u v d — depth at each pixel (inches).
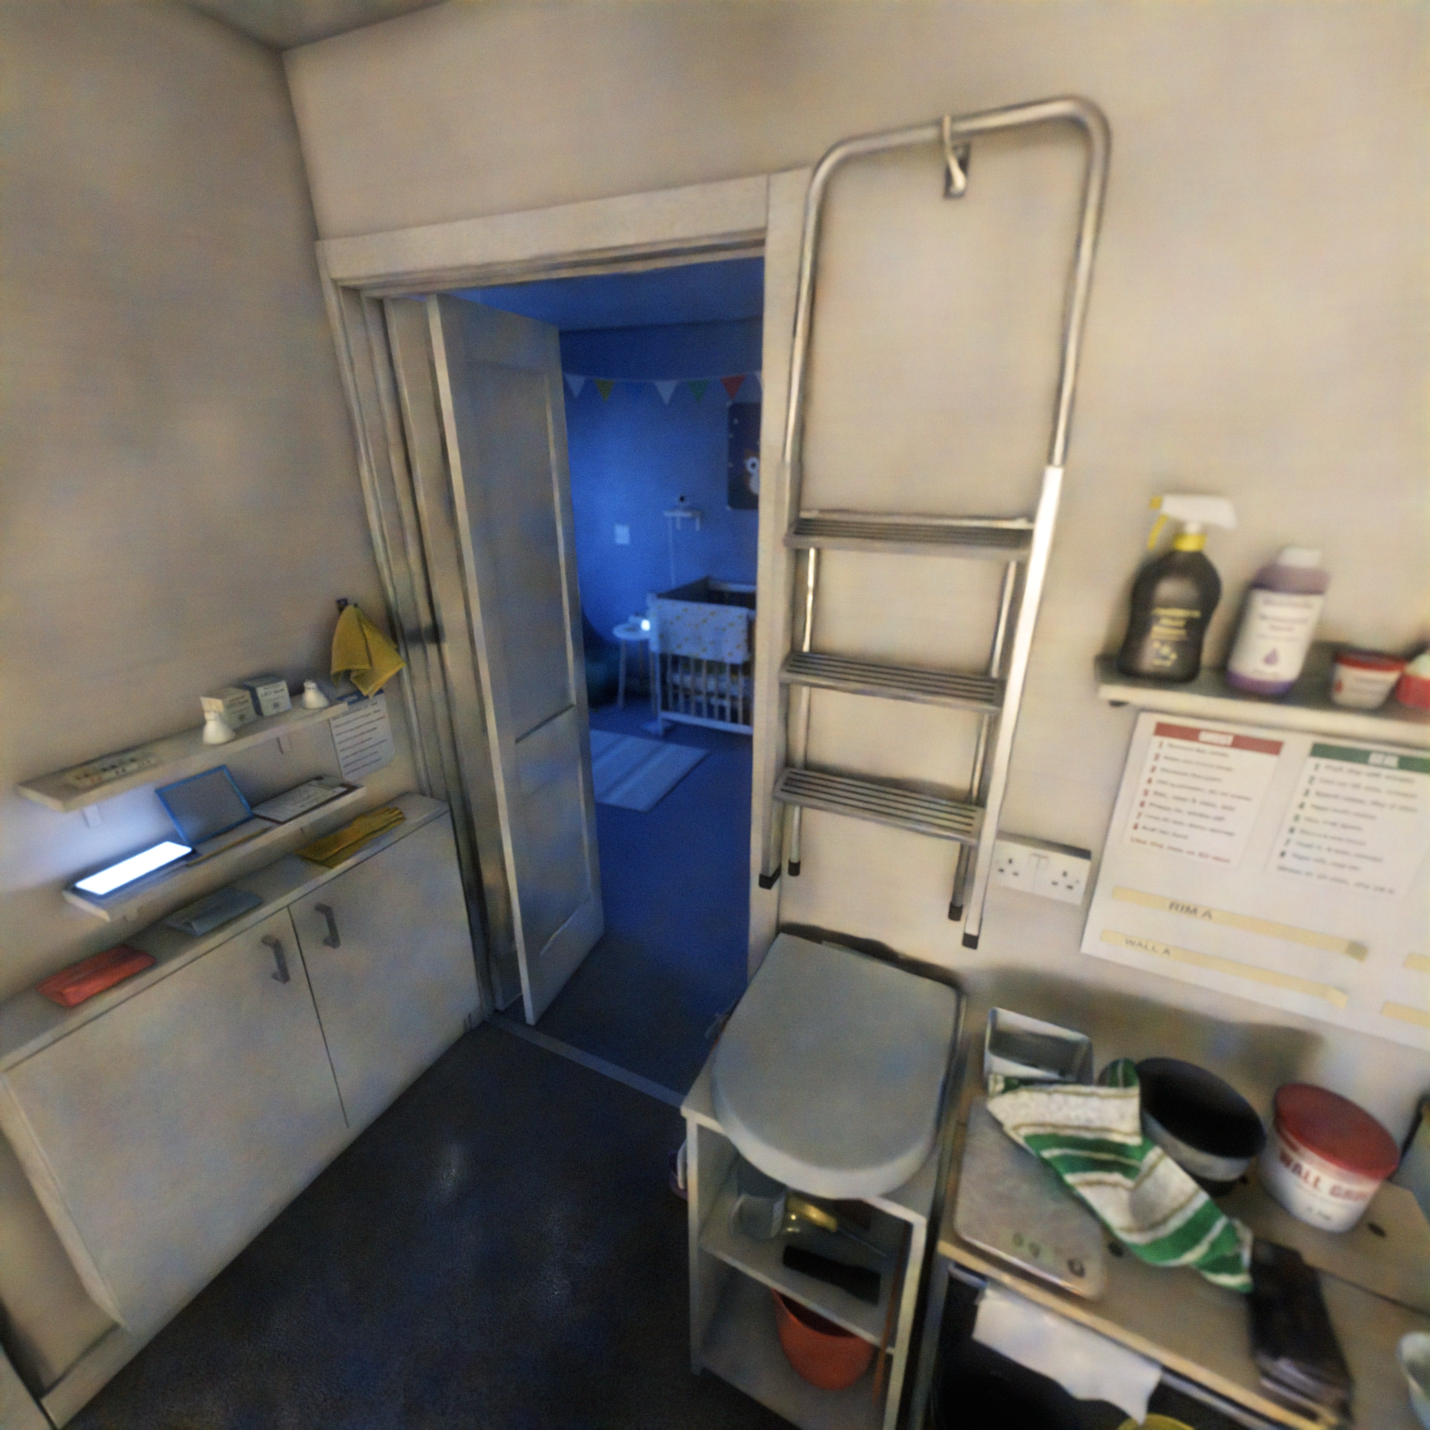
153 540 47.16
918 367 38.98
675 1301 58.17
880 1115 39.97
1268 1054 43.72
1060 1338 36.26
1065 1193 36.40
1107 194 33.23
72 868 46.29
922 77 34.75
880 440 41.13
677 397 162.81
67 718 44.68
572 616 80.15
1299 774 37.43
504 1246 62.00
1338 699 32.45
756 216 39.42
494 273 49.50
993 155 34.54
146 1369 54.71
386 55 46.48
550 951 85.68
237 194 48.54
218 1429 51.47
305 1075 58.67
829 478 43.16
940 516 39.78
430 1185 66.94
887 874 51.19
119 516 45.34
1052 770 43.37
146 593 47.29
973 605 42.02
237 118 47.95
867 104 36.05
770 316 40.87
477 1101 75.14
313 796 57.35
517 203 45.96
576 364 171.23
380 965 63.78
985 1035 52.29
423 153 47.68
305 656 57.96
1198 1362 30.73
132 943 49.21
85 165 41.58
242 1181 55.28
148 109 43.76
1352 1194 34.57
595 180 43.27
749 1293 56.38
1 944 43.84
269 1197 57.74
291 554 55.54
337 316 55.04
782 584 42.47
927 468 40.53
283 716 53.38
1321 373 32.18
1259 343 32.70
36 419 41.23
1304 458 33.38
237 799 53.62
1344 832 37.44
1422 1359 29.87
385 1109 74.20
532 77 42.86
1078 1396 36.55
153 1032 47.35
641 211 42.07
